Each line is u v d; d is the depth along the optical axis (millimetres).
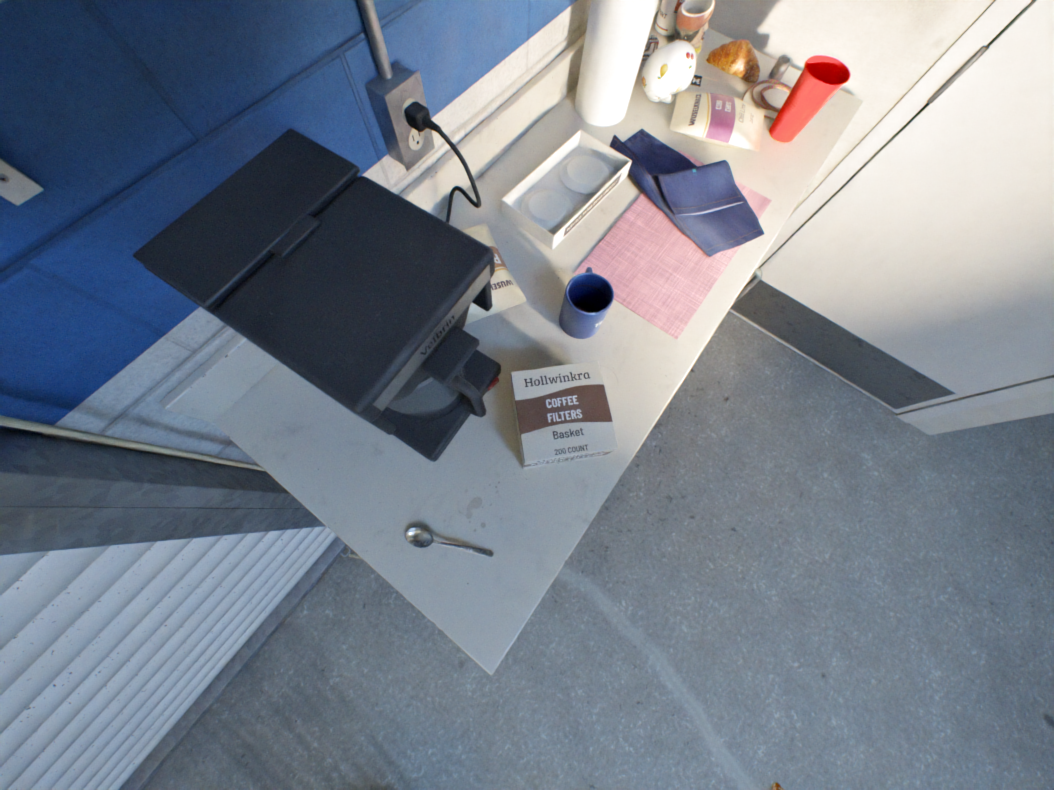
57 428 398
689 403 1611
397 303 323
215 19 349
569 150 817
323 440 603
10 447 386
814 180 1147
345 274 330
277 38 395
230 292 323
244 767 1163
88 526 462
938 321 1236
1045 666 1333
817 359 1655
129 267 408
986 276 1069
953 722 1268
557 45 783
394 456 599
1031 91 787
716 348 1703
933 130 915
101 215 365
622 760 1202
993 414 1361
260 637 1226
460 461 600
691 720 1244
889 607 1377
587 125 861
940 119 894
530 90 764
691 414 1595
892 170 1018
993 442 1603
